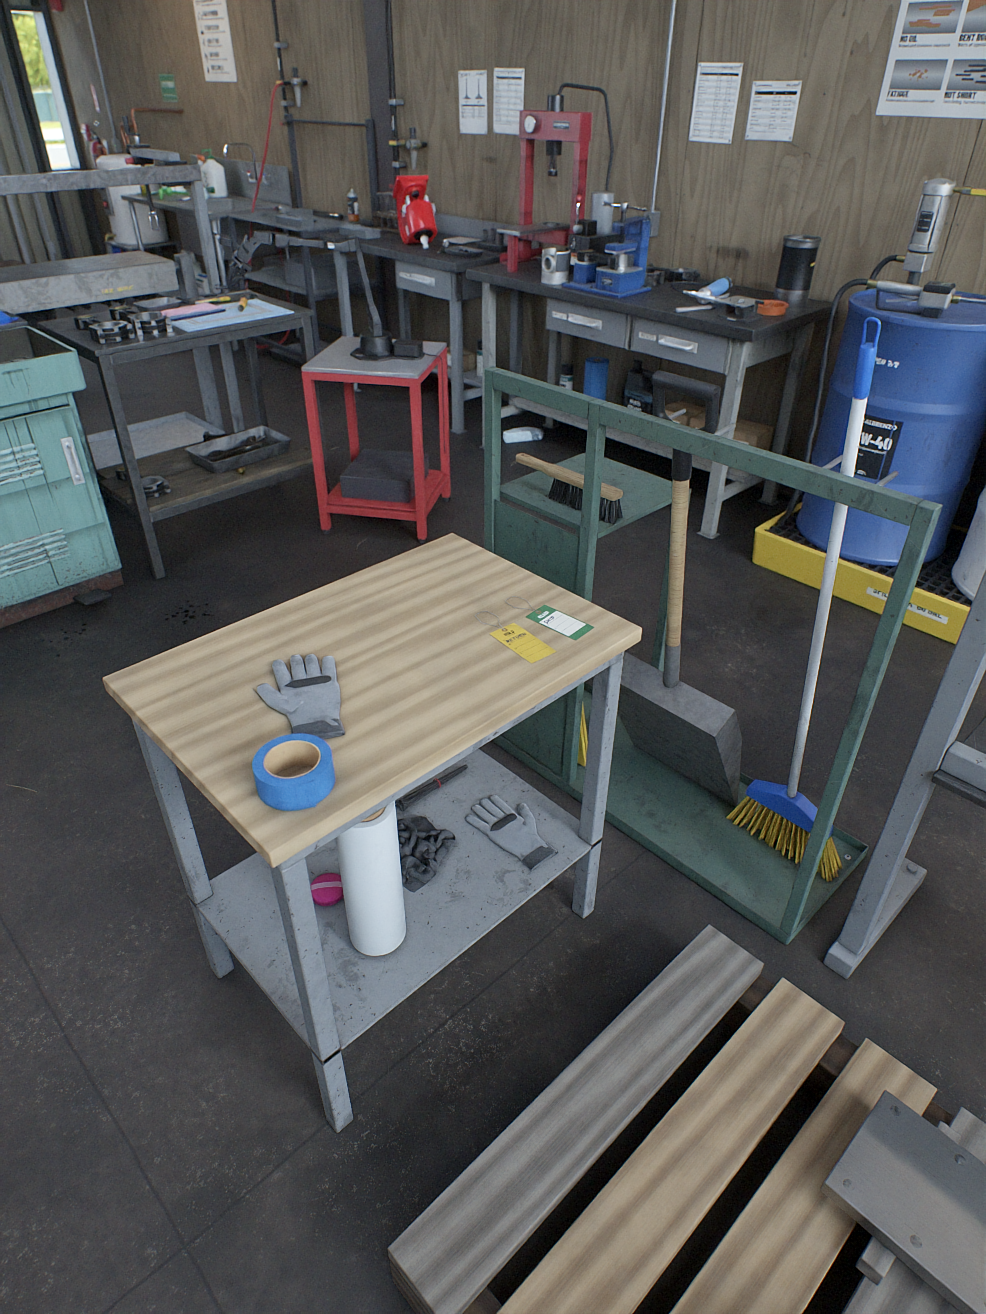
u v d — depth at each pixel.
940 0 2.835
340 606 1.608
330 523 3.671
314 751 1.210
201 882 1.702
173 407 5.049
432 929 1.674
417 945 1.643
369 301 3.271
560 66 3.972
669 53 3.543
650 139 3.789
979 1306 1.211
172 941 1.952
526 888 1.759
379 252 4.517
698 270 3.794
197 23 5.896
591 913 2.024
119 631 3.029
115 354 2.871
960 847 2.204
